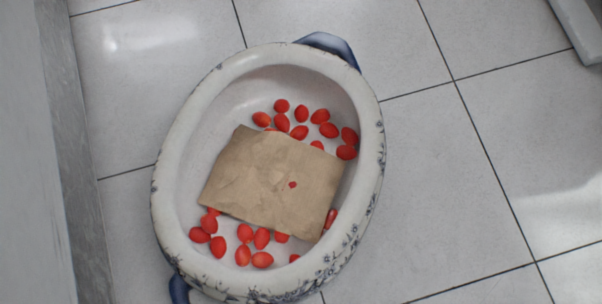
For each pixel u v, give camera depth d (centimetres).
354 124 108.4
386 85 116.3
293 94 111.3
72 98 106.8
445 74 117.2
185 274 87.9
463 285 101.2
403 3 123.9
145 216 106.2
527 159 110.1
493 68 117.7
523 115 113.6
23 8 93.7
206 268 83.6
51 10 109.5
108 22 122.3
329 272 88.2
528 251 103.4
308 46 97.9
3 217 65.6
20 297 64.2
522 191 107.7
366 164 89.8
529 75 117.0
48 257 75.1
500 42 120.0
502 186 108.1
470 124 113.0
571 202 106.8
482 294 100.6
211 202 99.4
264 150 101.6
